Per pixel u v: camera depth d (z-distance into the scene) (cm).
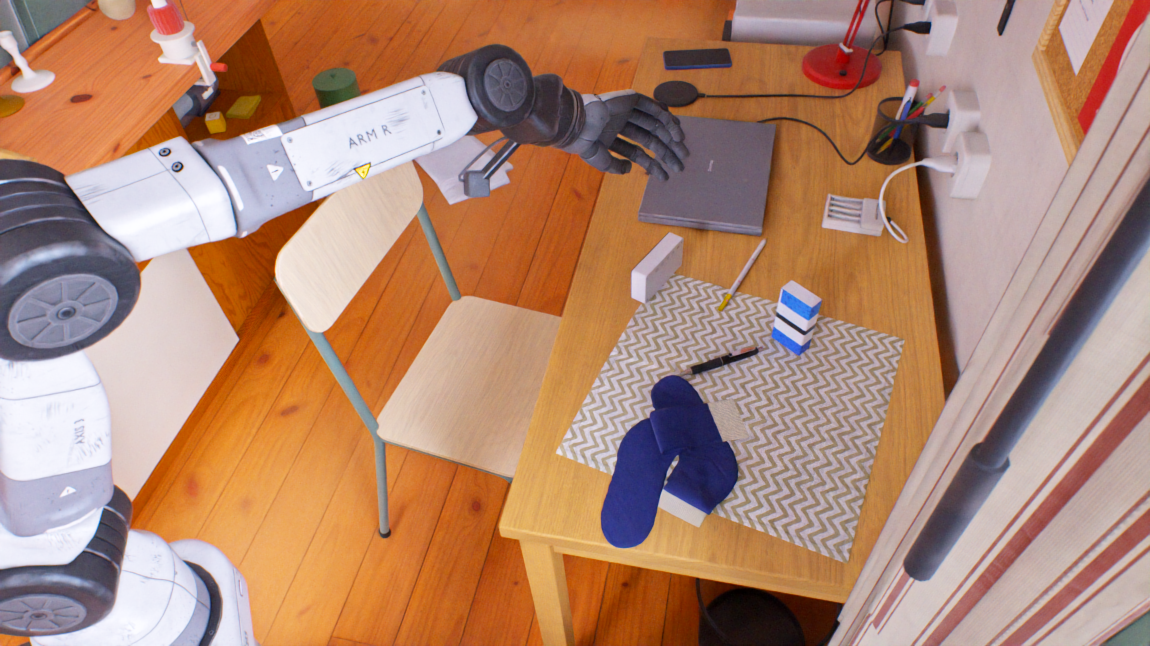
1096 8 82.1
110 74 171.0
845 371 113.4
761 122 154.9
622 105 78.4
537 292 231.6
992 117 115.7
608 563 173.2
